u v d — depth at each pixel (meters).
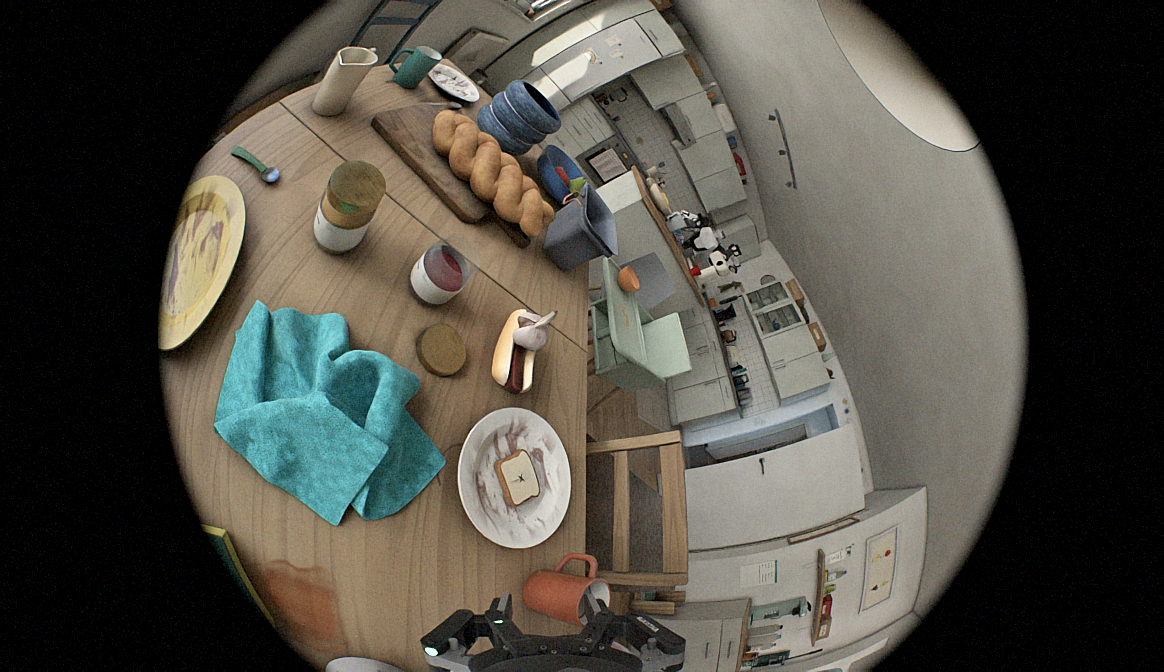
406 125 0.296
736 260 2.777
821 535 1.145
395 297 0.271
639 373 1.086
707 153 2.878
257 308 0.103
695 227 2.618
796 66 0.776
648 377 1.132
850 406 2.361
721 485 2.092
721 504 2.007
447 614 0.157
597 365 1.085
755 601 1.100
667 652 0.066
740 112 2.281
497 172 0.393
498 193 0.410
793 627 0.734
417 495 0.216
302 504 0.104
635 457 2.241
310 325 0.165
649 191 1.950
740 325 3.925
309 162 0.155
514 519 0.301
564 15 1.323
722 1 0.652
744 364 3.602
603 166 2.894
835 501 1.388
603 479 1.007
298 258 0.159
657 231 1.898
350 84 0.139
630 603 1.372
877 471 1.615
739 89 1.845
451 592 0.180
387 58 0.506
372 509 0.163
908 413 1.085
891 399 1.392
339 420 0.140
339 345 0.167
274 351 0.123
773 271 3.966
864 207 1.131
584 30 1.466
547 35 1.498
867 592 0.504
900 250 0.895
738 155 2.925
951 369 0.534
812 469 1.660
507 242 0.499
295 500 0.099
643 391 2.884
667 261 2.135
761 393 3.251
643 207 1.734
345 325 0.193
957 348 0.468
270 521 0.061
